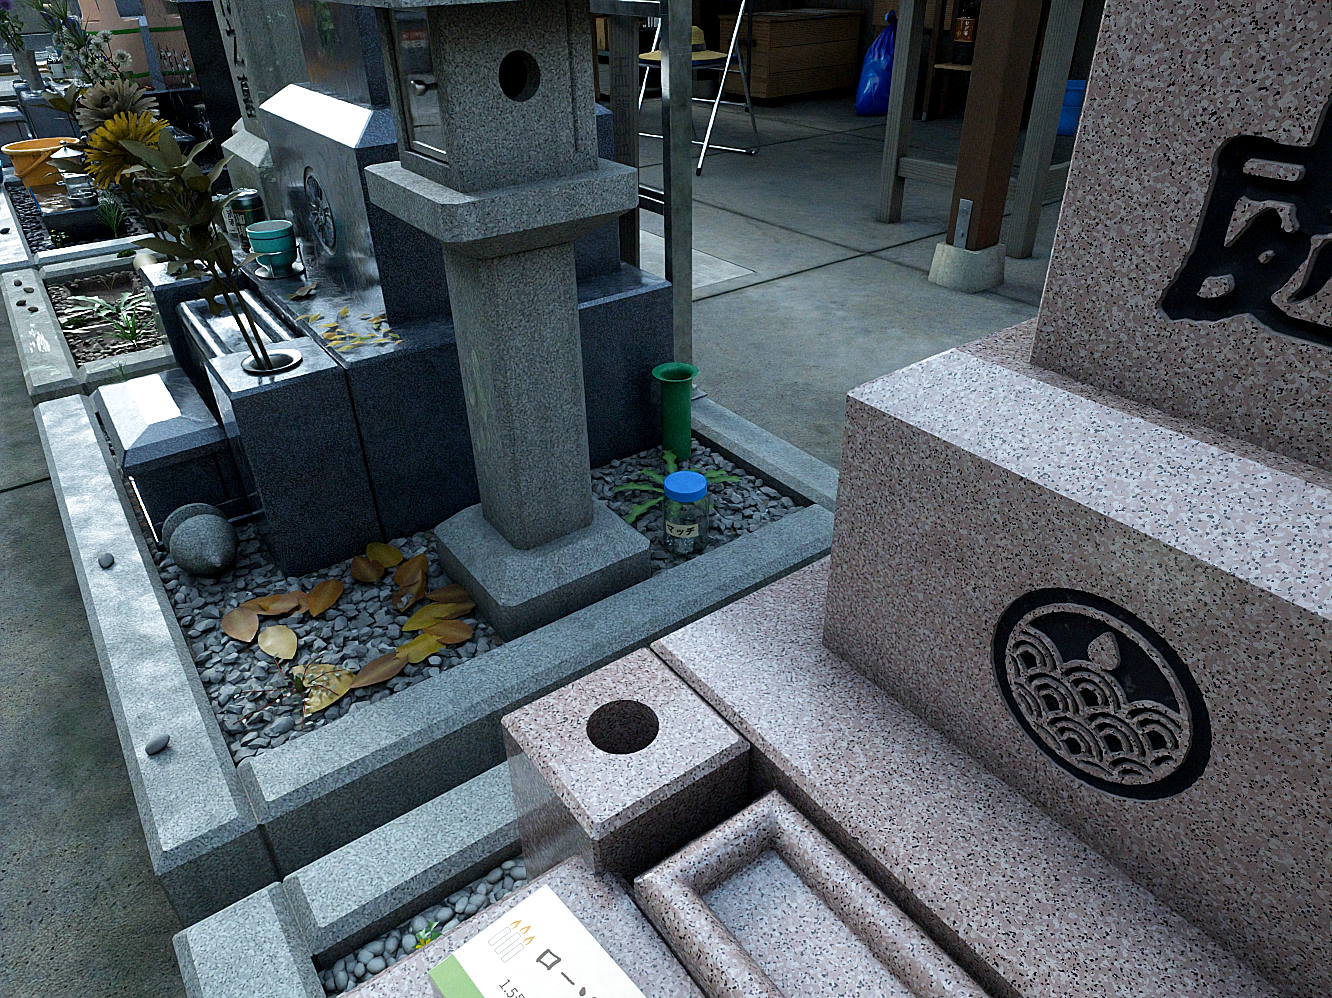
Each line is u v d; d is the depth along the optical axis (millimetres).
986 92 2258
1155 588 444
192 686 993
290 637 1091
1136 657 470
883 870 537
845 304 2425
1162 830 488
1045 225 3034
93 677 1237
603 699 649
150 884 960
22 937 912
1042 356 523
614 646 1043
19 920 928
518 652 1026
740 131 4627
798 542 1200
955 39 4565
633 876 597
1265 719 419
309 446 1144
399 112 901
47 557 1486
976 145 2330
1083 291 489
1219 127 409
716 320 2344
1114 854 522
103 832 1018
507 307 942
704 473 1416
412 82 802
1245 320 427
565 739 617
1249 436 443
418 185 873
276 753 905
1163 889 501
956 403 531
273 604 1149
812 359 2114
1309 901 431
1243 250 424
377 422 1186
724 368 2081
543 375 1006
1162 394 472
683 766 595
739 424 1495
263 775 881
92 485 1369
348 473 1193
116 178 1051
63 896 950
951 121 4744
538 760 605
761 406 1908
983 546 526
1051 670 516
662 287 1372
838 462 1698
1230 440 447
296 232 1491
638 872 598
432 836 816
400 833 820
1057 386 504
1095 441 475
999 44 2189
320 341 1207
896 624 613
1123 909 501
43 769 1099
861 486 596
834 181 3641
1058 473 476
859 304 2423
